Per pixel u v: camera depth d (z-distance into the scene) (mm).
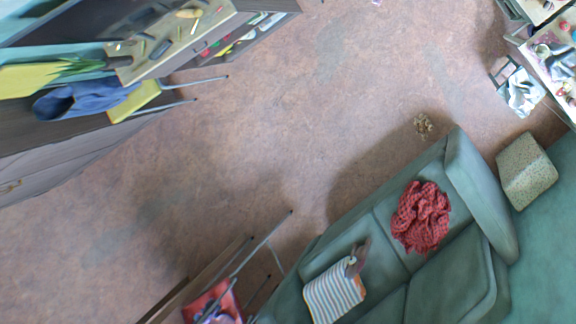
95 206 1764
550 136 1849
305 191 1785
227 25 1437
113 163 1807
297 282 1349
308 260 1375
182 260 1717
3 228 1741
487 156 1826
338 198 1780
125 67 1313
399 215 1290
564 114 1796
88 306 1675
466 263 1181
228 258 1720
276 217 1760
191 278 1701
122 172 1798
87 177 1792
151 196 1776
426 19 1975
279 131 1845
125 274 1703
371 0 1995
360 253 1301
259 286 1697
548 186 1482
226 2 1367
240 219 1757
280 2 1789
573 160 1577
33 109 1207
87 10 1014
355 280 1300
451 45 1945
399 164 1814
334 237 1400
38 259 1714
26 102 1268
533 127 1857
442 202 1323
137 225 1748
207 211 1764
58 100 1276
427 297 1167
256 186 1789
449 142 1531
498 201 1409
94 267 1708
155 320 1233
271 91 1887
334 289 1278
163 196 1776
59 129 1303
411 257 1357
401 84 1899
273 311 1207
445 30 1963
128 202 1769
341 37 1950
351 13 1979
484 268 1127
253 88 1890
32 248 1724
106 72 1536
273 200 1776
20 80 1158
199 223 1751
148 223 1750
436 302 1117
